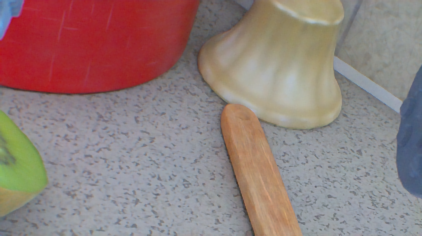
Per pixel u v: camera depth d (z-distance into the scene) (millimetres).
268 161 368
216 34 458
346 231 368
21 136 300
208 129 387
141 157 353
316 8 397
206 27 459
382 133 445
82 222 311
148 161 353
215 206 347
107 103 373
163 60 395
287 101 410
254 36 405
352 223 375
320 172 395
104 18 345
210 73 414
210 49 425
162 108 386
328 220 370
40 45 342
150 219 326
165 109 386
